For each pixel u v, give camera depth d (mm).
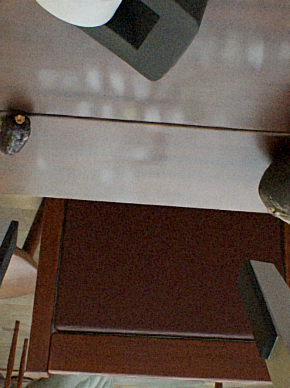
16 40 368
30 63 387
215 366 768
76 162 496
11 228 136
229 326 785
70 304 796
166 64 295
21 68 391
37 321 790
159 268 816
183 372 765
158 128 446
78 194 548
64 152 483
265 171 456
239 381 763
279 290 135
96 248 827
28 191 547
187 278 810
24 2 339
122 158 487
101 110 429
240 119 431
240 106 417
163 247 828
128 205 853
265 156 474
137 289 804
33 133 460
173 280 809
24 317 3404
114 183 526
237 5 334
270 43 360
